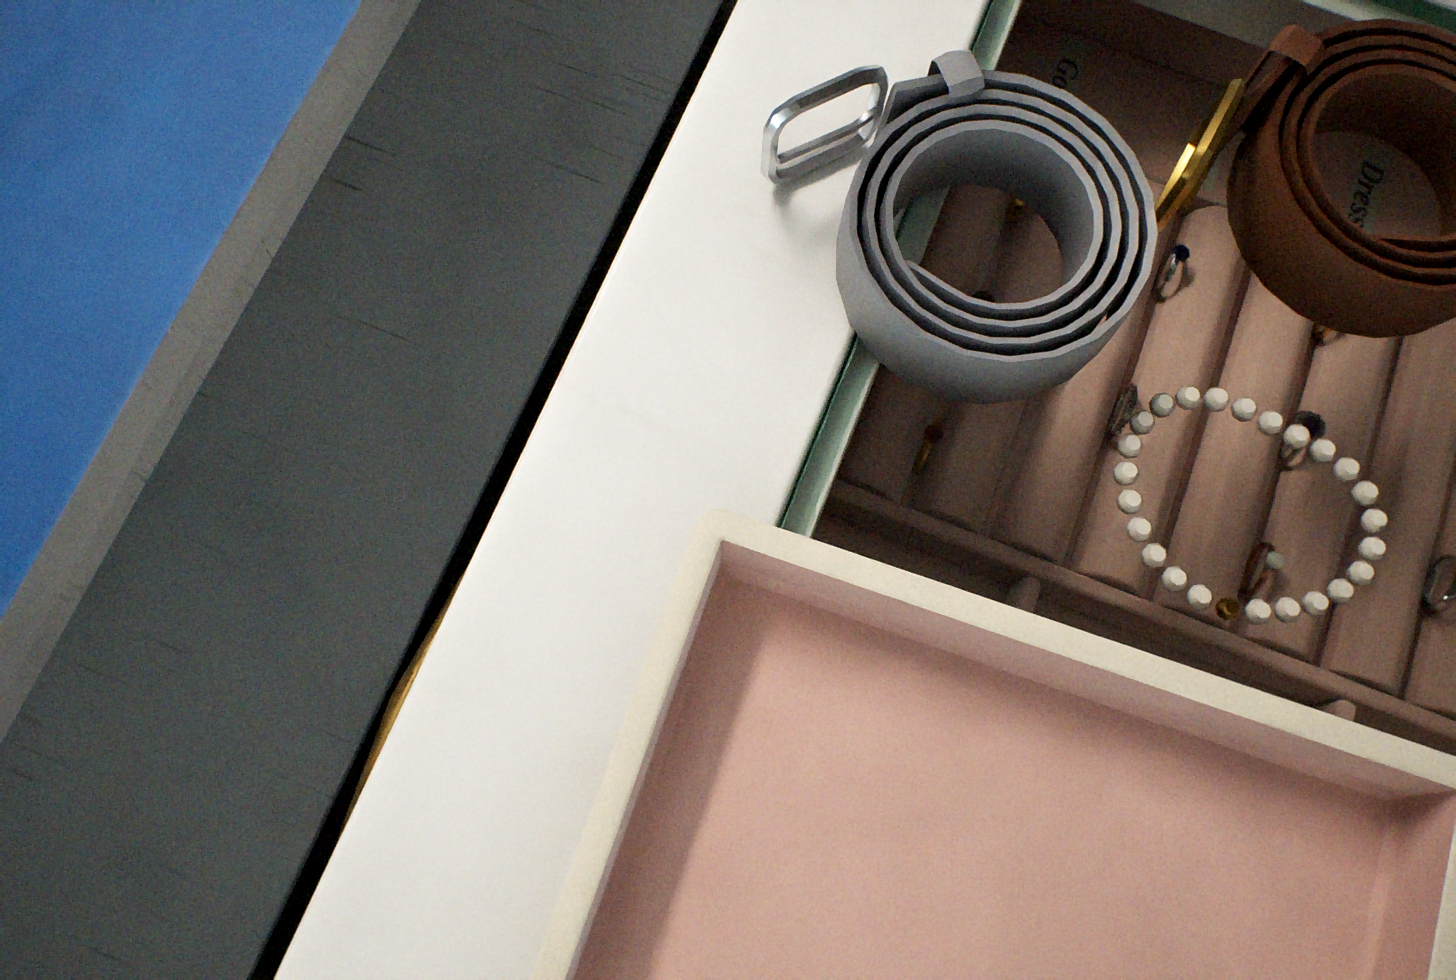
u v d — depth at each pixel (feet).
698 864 0.908
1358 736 0.866
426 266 3.556
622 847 0.907
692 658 0.950
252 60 1.529
